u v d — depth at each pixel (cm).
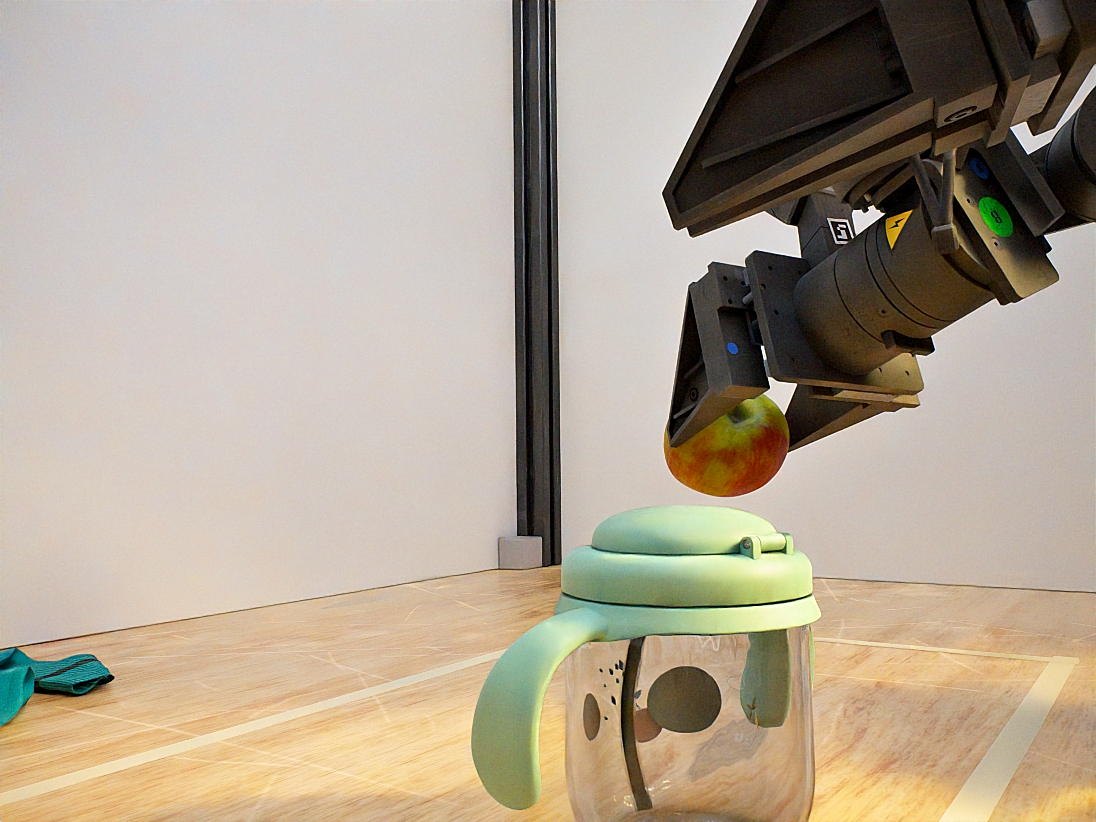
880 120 24.7
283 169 90.0
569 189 121.4
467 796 36.5
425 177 107.0
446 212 109.8
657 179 114.9
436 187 108.5
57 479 70.9
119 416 75.2
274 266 88.6
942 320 46.4
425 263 106.4
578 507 119.0
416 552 103.5
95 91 74.5
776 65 27.0
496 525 115.6
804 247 53.4
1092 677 55.1
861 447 101.1
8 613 67.6
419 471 104.3
